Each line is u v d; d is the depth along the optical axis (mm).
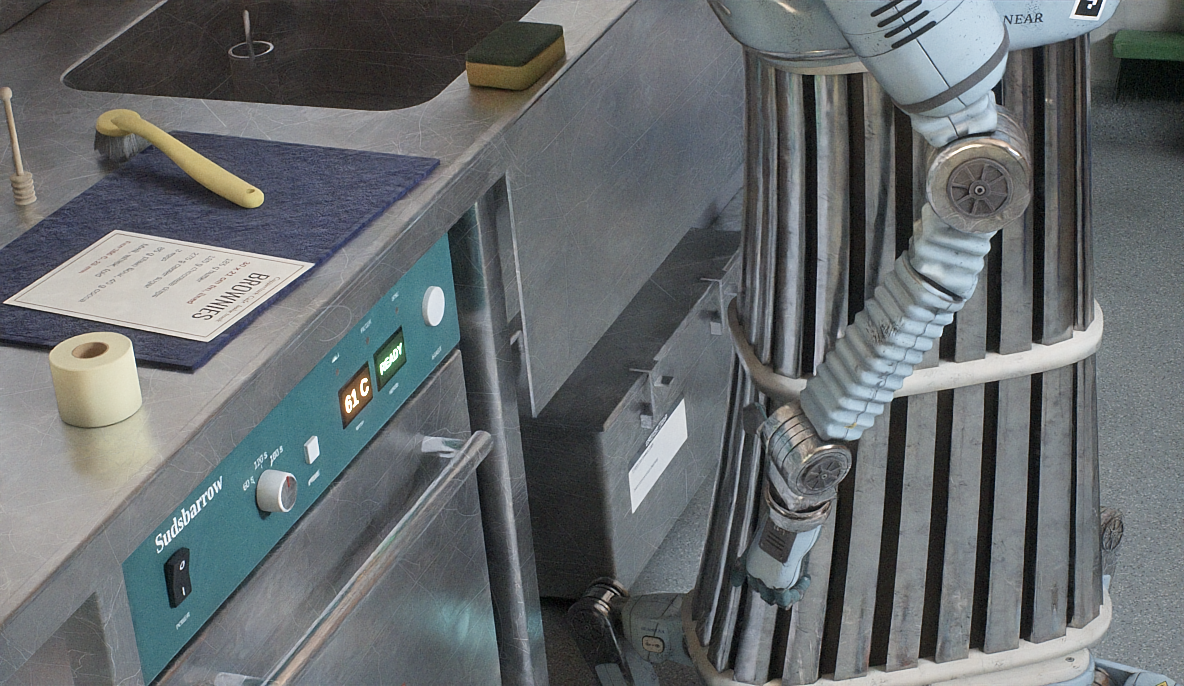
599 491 3495
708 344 3789
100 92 2832
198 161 2582
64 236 2515
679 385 3698
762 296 2761
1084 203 2722
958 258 2537
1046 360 2758
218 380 2249
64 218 2550
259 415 2254
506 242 2948
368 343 2513
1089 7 2582
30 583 1981
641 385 3548
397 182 2557
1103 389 4000
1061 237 2717
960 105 2451
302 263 2416
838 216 2663
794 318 2721
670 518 3713
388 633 2606
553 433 3481
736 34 2596
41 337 2336
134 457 2147
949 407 2790
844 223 2665
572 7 2930
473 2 3205
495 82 2745
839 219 2664
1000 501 2822
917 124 2475
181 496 2151
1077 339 2767
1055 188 2692
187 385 2246
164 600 2222
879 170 2644
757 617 2859
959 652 2889
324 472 2457
